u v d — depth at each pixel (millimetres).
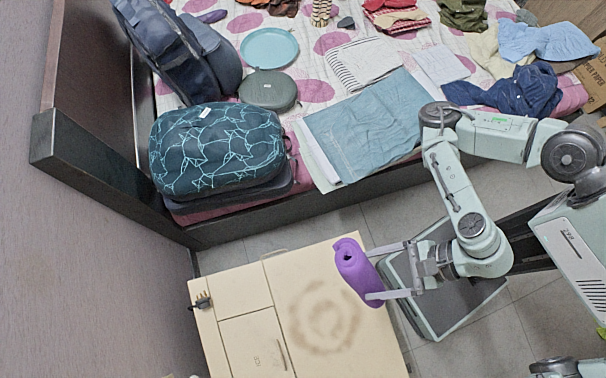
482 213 386
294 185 1044
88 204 644
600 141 392
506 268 408
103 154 620
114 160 662
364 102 1024
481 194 1531
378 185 1287
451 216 421
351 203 1440
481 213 387
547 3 1770
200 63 897
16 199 421
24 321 372
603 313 453
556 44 1203
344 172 959
